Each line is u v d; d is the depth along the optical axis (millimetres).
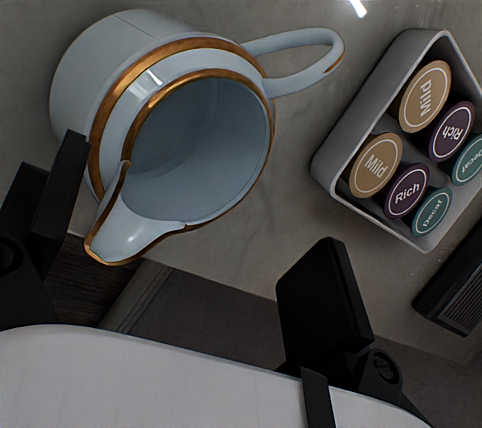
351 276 143
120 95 151
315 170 302
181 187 226
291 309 155
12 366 62
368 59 293
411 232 394
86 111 156
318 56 269
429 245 422
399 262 467
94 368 68
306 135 297
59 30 187
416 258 484
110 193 159
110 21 178
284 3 238
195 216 208
